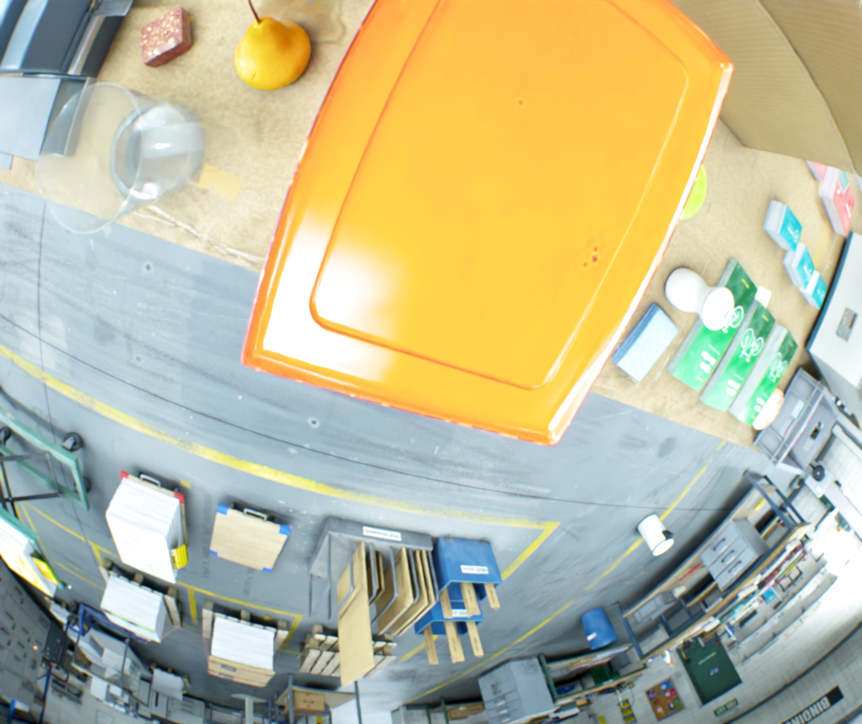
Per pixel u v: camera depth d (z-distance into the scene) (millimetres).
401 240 143
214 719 4378
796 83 180
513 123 129
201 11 243
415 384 168
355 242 140
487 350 169
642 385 545
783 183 429
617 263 158
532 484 1905
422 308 156
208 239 360
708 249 460
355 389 161
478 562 1893
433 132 127
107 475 1499
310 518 1780
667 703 3229
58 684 2244
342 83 110
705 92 125
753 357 560
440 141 129
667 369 540
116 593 1630
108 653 2504
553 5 107
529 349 172
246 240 369
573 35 114
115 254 1085
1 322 1019
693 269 470
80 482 1275
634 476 2071
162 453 1486
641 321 486
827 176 426
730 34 195
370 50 107
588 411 1743
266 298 140
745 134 357
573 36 114
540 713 2732
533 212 145
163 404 1381
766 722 1433
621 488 2098
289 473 1629
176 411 1405
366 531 1798
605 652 3796
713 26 202
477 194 139
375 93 115
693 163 139
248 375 1391
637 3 104
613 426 1825
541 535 2154
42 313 1082
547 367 178
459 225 144
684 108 129
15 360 1117
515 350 171
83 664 3362
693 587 3896
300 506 1732
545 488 1941
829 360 525
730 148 394
